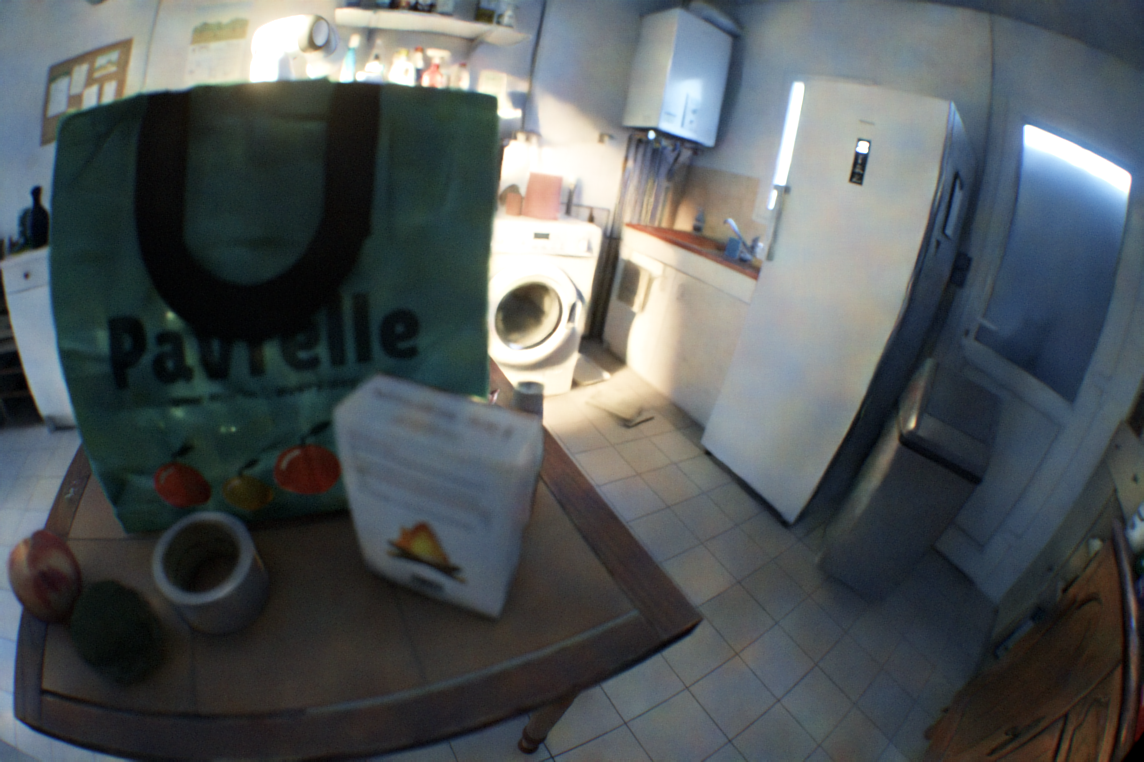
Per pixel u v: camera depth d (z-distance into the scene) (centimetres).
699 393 201.1
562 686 27.0
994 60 77.6
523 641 30.4
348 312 32.9
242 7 105.7
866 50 135.1
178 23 91.1
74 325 18.7
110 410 22.0
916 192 91.3
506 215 172.1
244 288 27.1
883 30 122.1
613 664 29.3
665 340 219.9
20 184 67.4
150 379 23.6
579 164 228.9
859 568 113.8
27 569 10.4
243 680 19.8
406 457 25.3
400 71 143.4
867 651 92.0
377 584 32.4
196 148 22.2
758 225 220.6
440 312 36.7
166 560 22.3
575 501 47.1
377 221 32.5
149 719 12.1
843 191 114.5
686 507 153.2
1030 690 24.9
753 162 216.4
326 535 35.6
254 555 26.8
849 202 113.3
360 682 23.7
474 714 23.6
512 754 66.7
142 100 17.0
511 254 165.0
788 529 146.0
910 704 69.3
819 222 125.1
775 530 145.2
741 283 173.0
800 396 139.7
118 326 21.4
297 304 29.7
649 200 258.4
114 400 21.9
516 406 37.7
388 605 30.8
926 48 106.4
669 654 96.3
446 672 26.5
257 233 27.7
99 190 17.9
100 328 20.4
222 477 29.6
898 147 92.8
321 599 29.3
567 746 70.2
